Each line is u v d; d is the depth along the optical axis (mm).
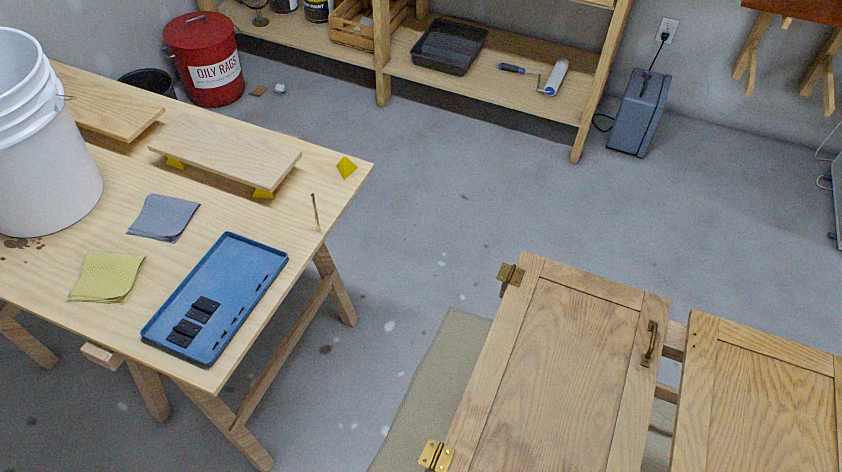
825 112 2127
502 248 2295
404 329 2052
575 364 1170
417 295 2144
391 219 2376
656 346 1195
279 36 2812
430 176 2539
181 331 1179
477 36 2767
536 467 1039
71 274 1275
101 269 1271
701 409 1111
